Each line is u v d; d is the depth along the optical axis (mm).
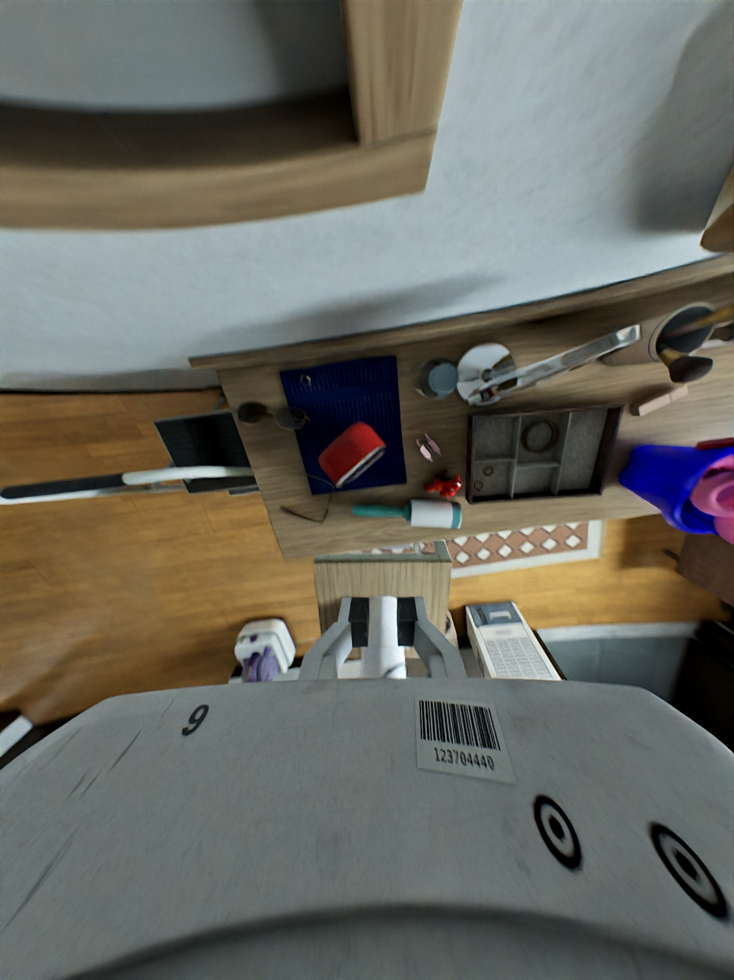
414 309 330
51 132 76
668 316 397
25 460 1379
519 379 268
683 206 212
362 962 58
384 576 748
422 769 75
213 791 73
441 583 760
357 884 62
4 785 79
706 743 86
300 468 571
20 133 76
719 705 1803
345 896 61
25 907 66
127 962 60
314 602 1749
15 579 1621
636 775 78
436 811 69
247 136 75
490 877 63
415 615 130
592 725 86
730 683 1722
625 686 97
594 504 613
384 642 656
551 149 120
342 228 141
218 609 1753
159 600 1713
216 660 1917
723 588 1371
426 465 573
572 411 503
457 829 67
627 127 122
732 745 1804
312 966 58
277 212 93
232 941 60
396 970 58
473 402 323
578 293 406
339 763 76
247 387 510
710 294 475
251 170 77
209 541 1566
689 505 539
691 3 92
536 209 159
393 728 82
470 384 501
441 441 554
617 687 97
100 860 68
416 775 74
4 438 1342
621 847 68
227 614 1770
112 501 1463
